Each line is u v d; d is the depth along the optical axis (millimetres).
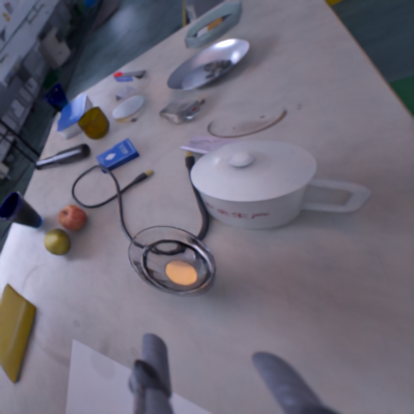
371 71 219
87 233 405
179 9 1809
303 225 198
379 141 190
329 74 245
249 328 190
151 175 362
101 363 266
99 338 285
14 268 534
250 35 360
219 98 340
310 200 203
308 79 259
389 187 173
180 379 206
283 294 185
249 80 317
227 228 241
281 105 266
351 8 806
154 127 419
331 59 251
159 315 247
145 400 93
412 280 146
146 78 534
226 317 204
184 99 365
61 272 403
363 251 166
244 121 291
